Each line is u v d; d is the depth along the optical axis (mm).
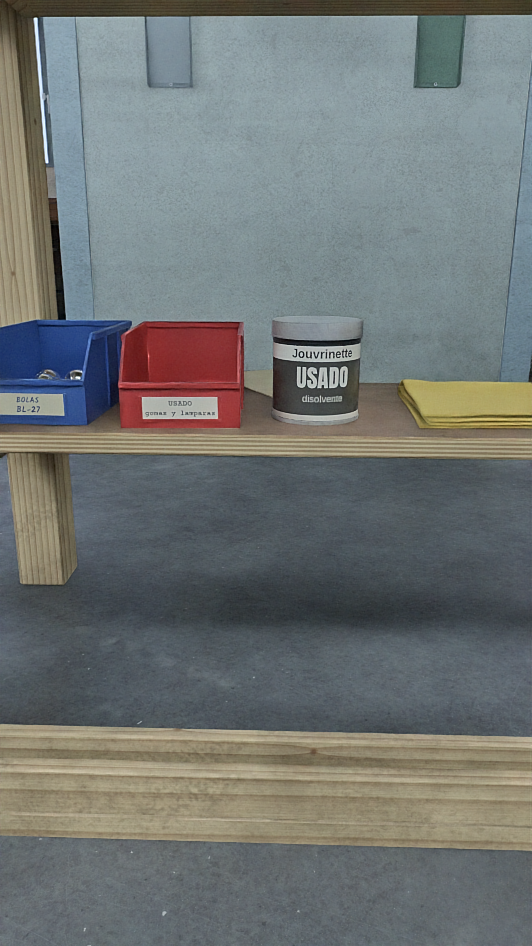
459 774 505
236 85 1679
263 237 1777
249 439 583
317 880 490
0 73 751
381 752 541
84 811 516
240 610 864
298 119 1697
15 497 891
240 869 499
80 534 1097
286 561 1004
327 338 596
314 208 1754
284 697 694
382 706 681
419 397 682
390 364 1860
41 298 821
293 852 513
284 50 1655
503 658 764
